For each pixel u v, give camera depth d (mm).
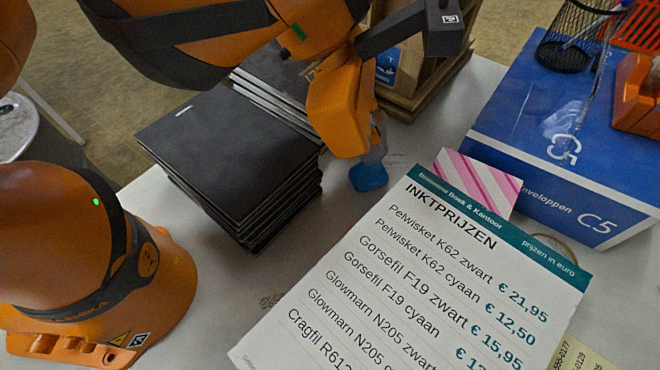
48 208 234
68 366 388
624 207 391
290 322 301
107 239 288
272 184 389
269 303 424
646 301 423
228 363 387
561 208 444
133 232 328
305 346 290
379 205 370
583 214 431
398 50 542
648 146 436
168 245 420
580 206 425
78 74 2309
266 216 422
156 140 430
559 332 294
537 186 442
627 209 390
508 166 446
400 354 285
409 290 316
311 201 508
